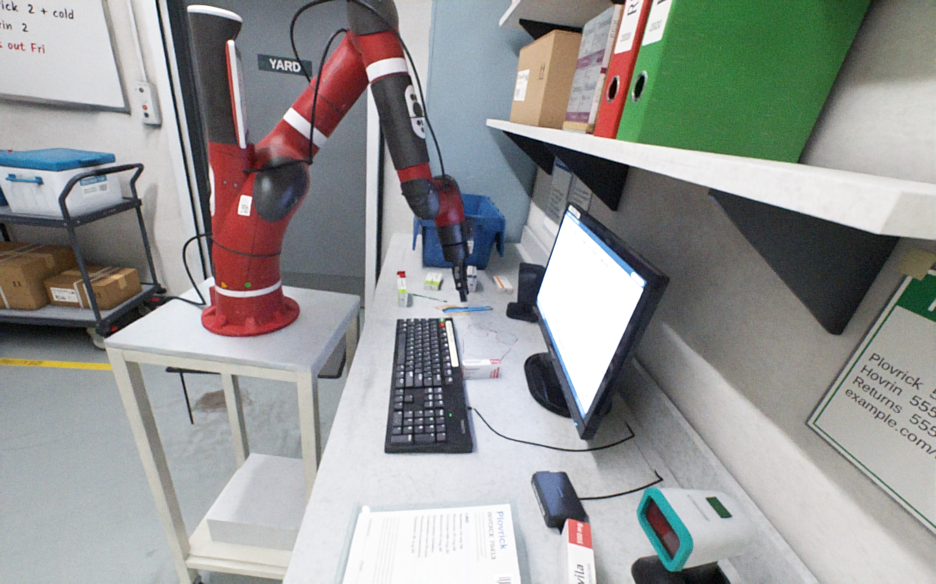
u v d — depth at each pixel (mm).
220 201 777
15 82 2049
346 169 2513
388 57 795
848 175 296
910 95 399
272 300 892
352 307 1031
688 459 644
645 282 540
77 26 1967
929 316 369
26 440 1604
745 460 560
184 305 939
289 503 1156
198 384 2016
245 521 1093
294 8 2136
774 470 515
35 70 2033
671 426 691
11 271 1969
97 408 1798
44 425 1681
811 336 480
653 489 431
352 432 683
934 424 359
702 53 428
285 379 802
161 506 990
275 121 2366
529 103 1020
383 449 657
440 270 1424
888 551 388
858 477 419
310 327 916
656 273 518
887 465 392
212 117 720
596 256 719
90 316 2075
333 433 676
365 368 850
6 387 1848
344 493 575
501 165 1716
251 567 1094
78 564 1229
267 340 849
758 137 473
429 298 1197
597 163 930
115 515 1376
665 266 776
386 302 1145
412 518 532
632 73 499
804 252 395
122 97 2112
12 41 1975
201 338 827
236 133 673
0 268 1957
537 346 1019
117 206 2078
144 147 2234
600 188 956
